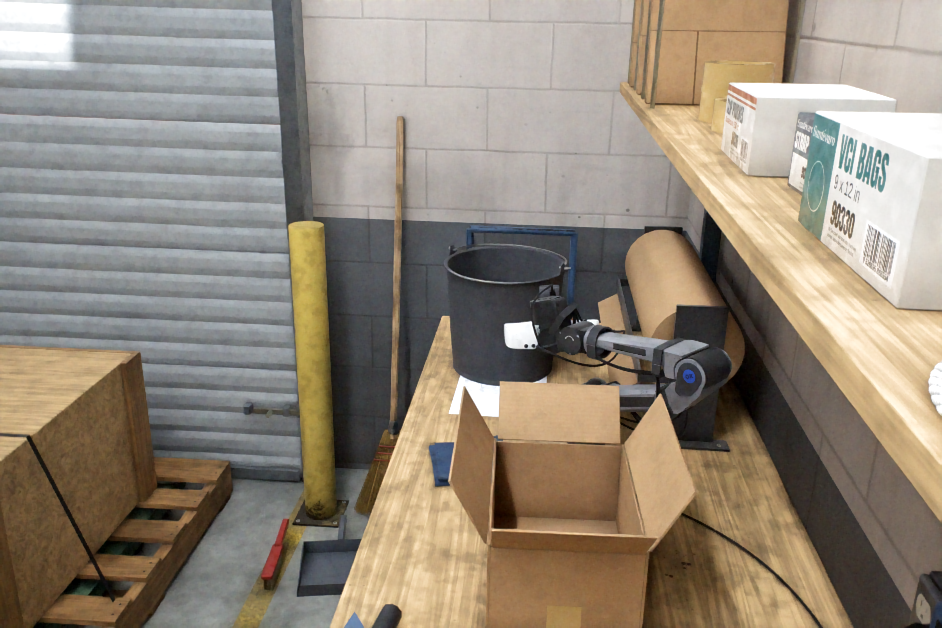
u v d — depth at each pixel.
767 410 1.757
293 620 2.481
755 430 1.811
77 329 3.072
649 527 1.182
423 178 2.866
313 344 2.715
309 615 2.502
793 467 1.567
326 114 2.820
